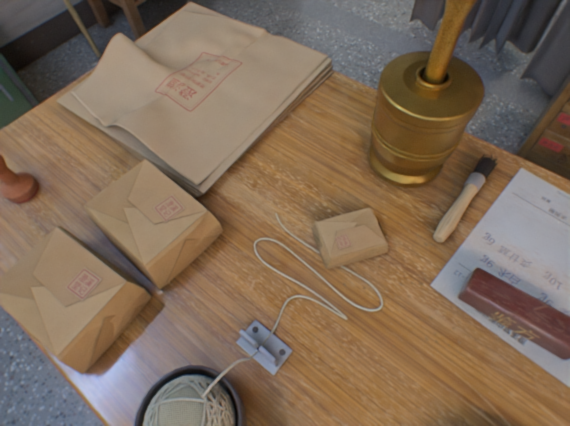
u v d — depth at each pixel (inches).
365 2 85.69
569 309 15.52
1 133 22.32
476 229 17.56
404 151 16.59
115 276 15.11
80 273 15.20
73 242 16.00
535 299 14.60
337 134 20.96
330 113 21.80
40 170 20.72
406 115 14.92
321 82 23.01
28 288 15.06
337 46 78.29
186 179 19.26
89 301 14.64
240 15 85.57
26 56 79.15
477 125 65.55
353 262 16.96
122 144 21.01
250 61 23.41
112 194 17.20
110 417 14.35
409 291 16.25
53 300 14.72
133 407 14.49
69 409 45.95
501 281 15.03
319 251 17.22
